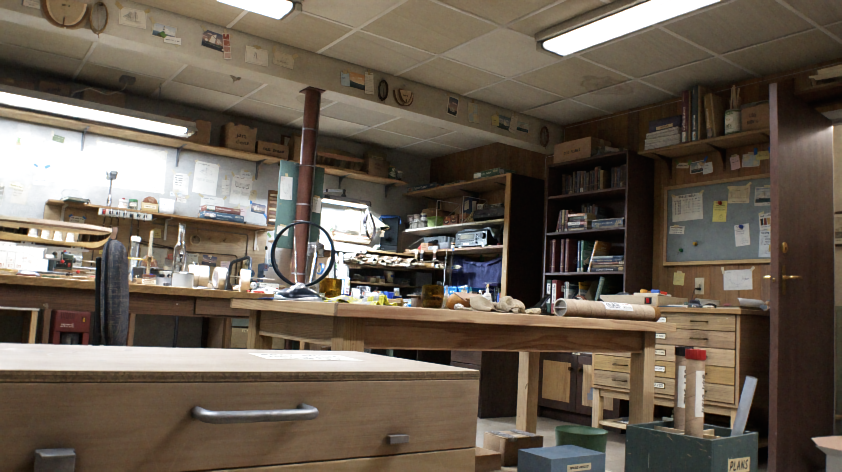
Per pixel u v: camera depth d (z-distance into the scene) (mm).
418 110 4919
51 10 3524
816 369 3631
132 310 3154
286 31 4136
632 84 4702
